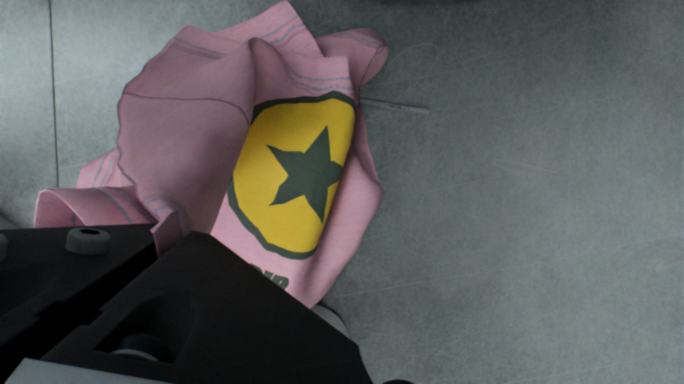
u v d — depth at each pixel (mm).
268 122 233
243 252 250
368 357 298
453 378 306
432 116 281
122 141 147
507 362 309
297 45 251
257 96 237
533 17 280
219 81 198
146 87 195
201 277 71
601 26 285
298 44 251
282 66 244
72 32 253
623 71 291
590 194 299
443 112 282
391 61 274
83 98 258
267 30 254
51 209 135
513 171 292
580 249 304
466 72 280
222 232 251
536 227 298
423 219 289
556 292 306
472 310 301
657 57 292
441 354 303
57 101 257
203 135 149
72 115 259
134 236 85
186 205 107
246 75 204
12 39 250
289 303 68
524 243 299
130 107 173
